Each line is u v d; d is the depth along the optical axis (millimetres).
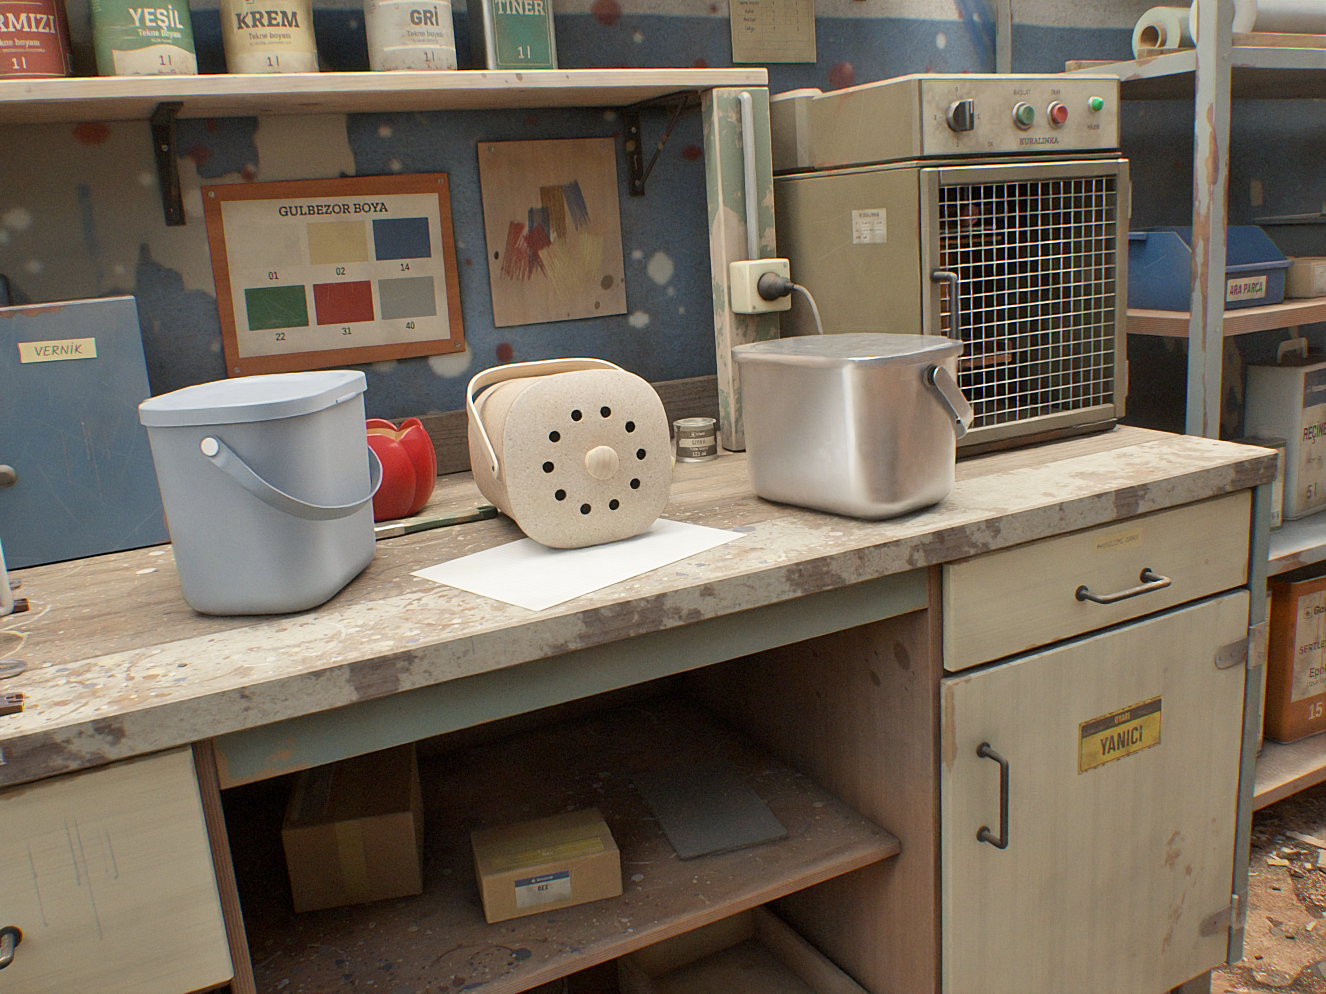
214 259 1544
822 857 1398
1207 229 1724
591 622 1073
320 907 1355
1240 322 1790
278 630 1057
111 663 999
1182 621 1474
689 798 1551
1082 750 1429
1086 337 1699
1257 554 1521
